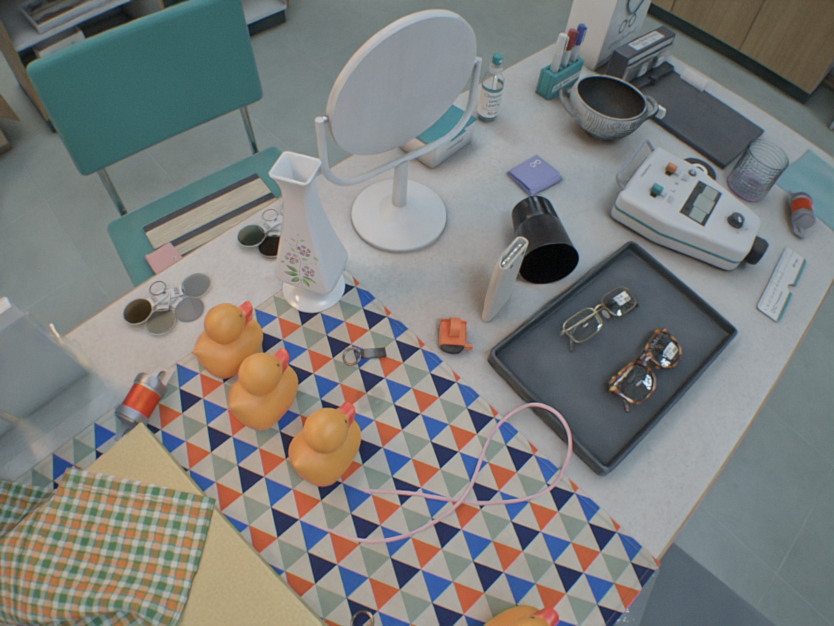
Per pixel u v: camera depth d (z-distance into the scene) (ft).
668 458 2.021
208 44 3.244
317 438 1.731
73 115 2.989
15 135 6.388
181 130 3.509
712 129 3.087
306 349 2.207
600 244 2.587
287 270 2.140
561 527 1.867
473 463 1.984
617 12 3.073
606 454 2.001
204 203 3.770
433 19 1.737
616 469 1.992
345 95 1.812
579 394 2.132
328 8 8.165
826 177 2.949
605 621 1.695
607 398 2.127
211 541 1.641
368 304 2.337
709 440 2.065
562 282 2.453
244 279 2.383
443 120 2.791
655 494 1.943
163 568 1.577
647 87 3.272
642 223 2.544
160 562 1.586
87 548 1.586
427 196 2.643
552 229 2.298
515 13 8.340
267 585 1.581
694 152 3.013
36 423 1.969
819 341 5.215
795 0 6.617
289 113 6.696
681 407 2.140
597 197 2.758
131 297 2.306
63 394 2.043
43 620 1.425
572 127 3.057
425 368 2.186
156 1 6.188
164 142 6.343
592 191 2.780
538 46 7.823
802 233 2.682
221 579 1.581
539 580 1.766
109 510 1.660
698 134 3.048
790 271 2.548
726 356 2.279
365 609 1.697
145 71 3.105
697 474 1.987
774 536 4.129
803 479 4.404
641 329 2.309
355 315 2.305
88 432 1.963
